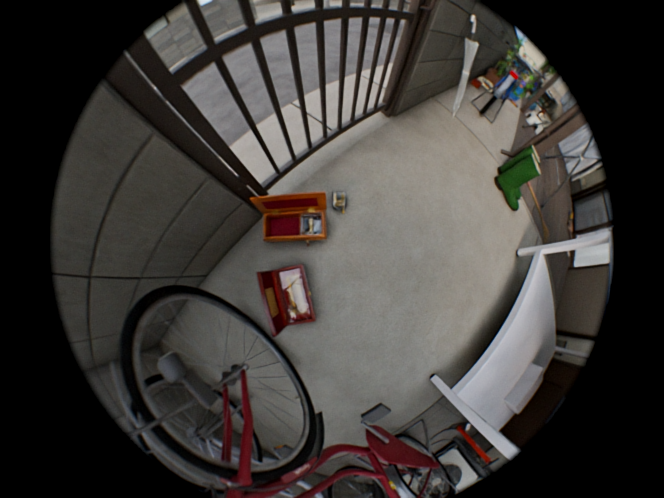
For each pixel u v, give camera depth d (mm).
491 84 873
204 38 85
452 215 750
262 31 139
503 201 767
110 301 201
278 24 138
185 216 364
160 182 231
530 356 411
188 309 686
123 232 196
